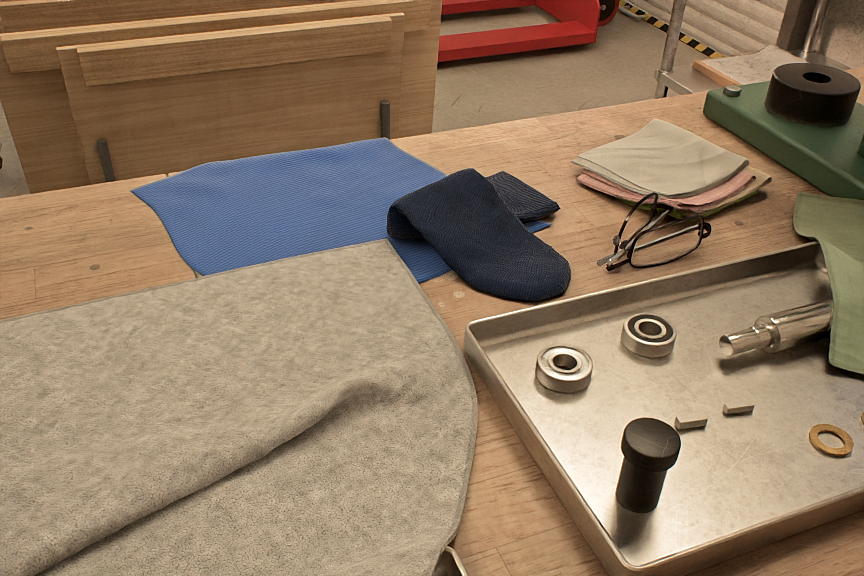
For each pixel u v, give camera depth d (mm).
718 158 725
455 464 463
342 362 529
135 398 498
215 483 448
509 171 749
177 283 593
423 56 1926
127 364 522
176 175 725
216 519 429
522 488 453
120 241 640
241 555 411
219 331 551
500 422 494
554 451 472
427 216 619
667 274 623
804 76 801
